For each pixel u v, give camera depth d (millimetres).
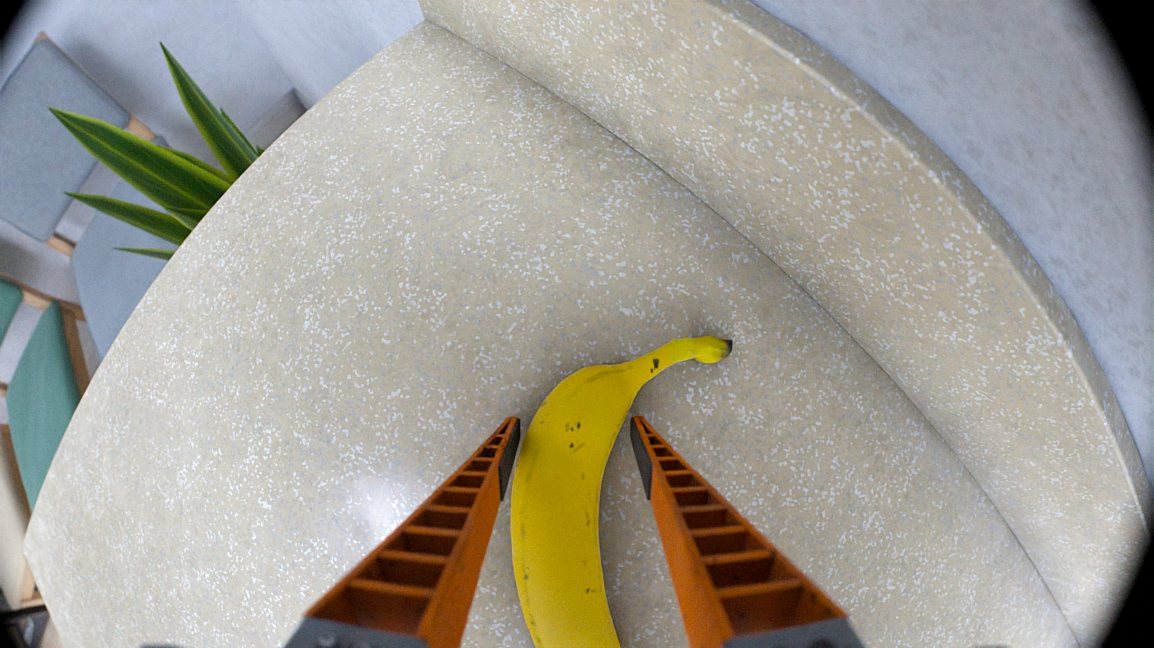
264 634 160
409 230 204
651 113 176
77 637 150
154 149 351
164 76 793
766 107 128
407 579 80
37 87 417
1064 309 84
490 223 203
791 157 137
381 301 197
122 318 658
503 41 207
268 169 219
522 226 202
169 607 162
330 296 198
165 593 163
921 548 159
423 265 200
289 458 181
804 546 165
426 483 178
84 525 171
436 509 100
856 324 174
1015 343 101
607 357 187
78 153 601
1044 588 141
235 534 173
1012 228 92
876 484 169
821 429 176
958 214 95
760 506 170
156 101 822
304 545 172
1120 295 63
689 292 192
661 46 139
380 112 223
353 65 509
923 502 164
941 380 147
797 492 171
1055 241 79
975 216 91
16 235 613
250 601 164
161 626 158
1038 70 55
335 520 174
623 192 205
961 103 82
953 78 79
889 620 152
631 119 190
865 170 114
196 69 865
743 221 188
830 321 187
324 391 188
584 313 192
